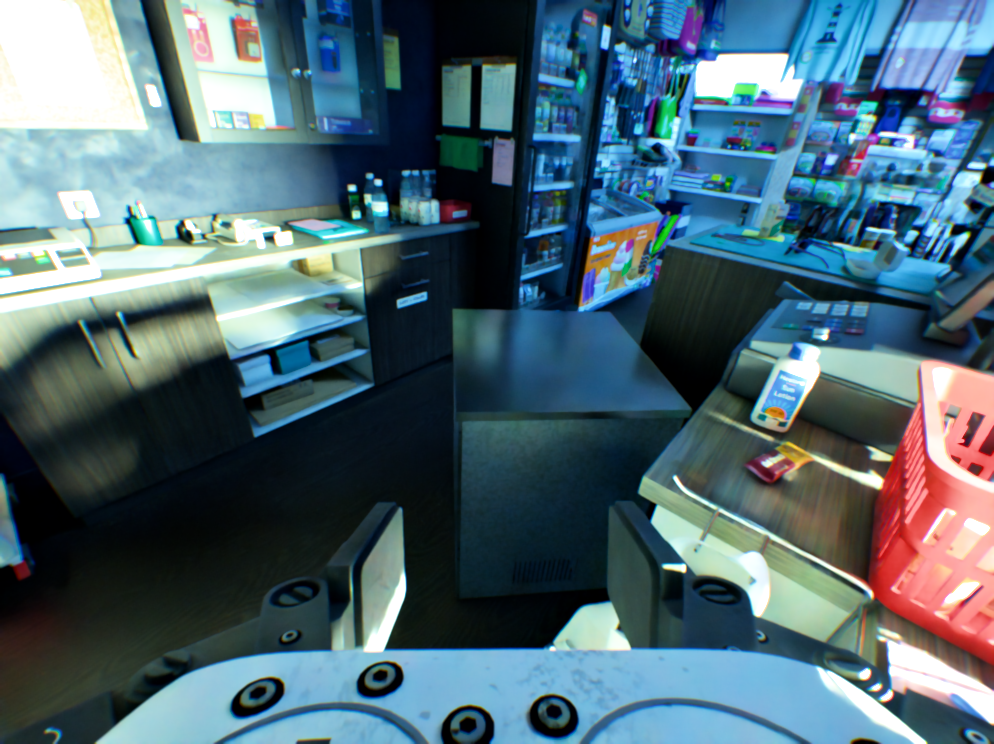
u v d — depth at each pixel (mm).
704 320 1452
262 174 1882
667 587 91
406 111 2289
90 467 1437
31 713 1064
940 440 427
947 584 437
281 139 1702
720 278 1370
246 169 1827
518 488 1154
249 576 1435
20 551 1339
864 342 775
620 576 116
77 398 1338
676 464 700
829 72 3876
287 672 55
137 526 1569
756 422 811
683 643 70
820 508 635
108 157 1486
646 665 56
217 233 1767
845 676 68
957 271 835
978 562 408
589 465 1139
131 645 1223
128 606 1317
